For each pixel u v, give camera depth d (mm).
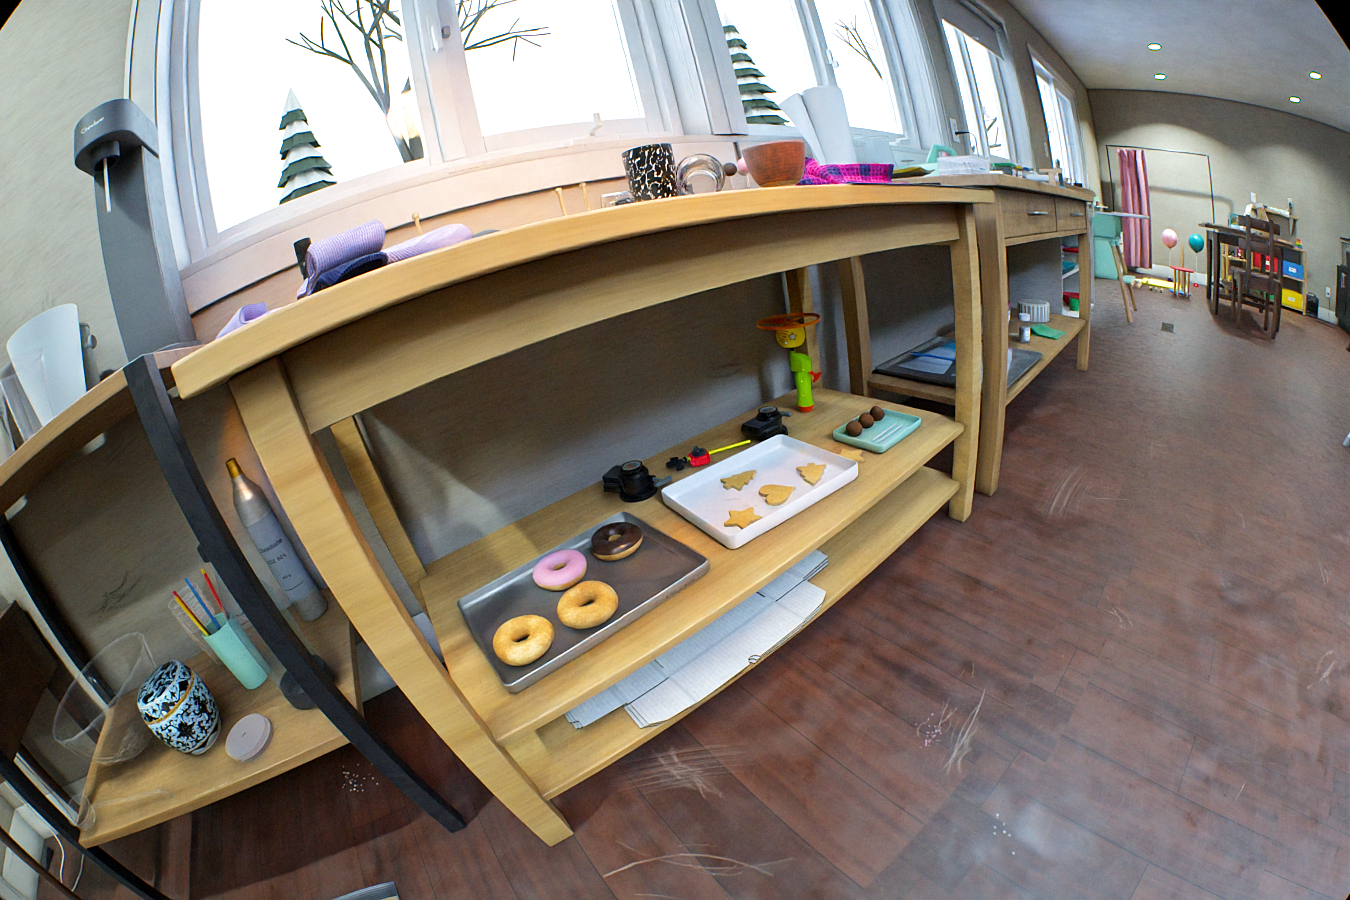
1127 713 500
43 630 392
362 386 346
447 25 709
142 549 568
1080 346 1652
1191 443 1018
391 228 719
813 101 1011
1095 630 668
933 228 724
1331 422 707
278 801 643
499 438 966
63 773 373
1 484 163
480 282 377
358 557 359
